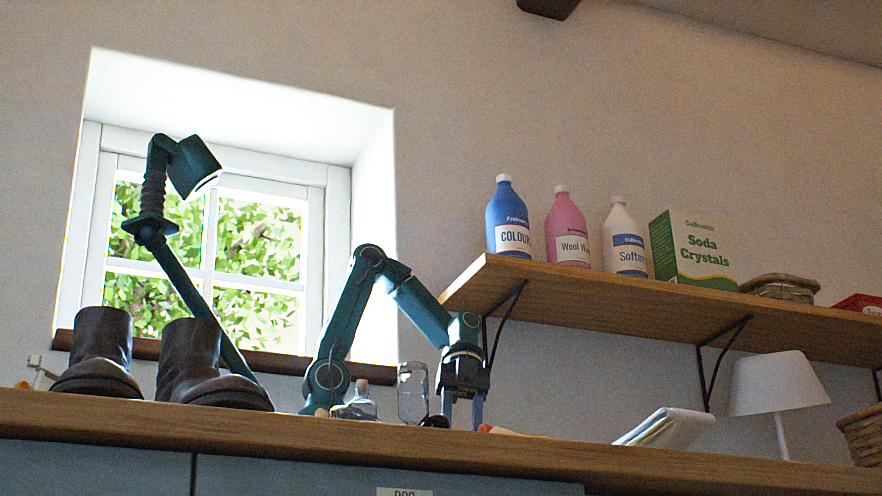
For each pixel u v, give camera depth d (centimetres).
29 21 203.3
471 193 227.1
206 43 216.9
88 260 217.2
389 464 129.5
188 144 155.6
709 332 226.7
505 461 131.5
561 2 253.5
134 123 230.2
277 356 191.5
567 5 254.5
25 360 176.6
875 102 294.7
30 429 112.8
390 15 239.3
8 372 174.7
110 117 227.9
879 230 272.9
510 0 256.0
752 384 209.0
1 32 200.0
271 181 241.8
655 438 168.7
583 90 252.9
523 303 209.8
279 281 233.0
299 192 243.5
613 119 252.7
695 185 254.1
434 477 130.4
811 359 243.5
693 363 231.1
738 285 245.9
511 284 201.7
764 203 260.7
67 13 207.3
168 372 143.5
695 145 259.8
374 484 127.0
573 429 212.2
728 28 283.4
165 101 223.4
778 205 262.3
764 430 231.0
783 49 288.7
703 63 273.6
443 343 184.7
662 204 247.3
